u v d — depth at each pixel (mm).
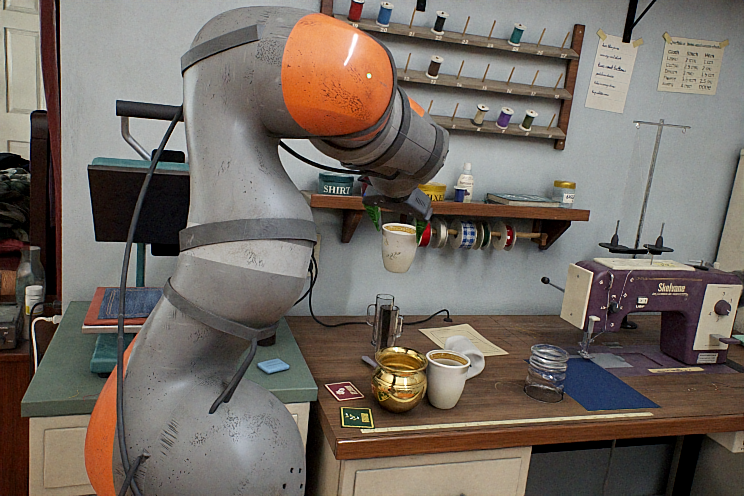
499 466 1181
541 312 1888
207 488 579
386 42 1558
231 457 586
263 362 1206
